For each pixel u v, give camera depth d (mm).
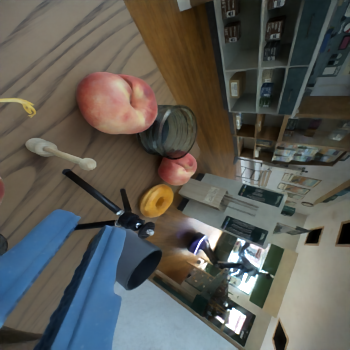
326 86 1844
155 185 376
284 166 3366
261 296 5476
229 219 1955
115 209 204
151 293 611
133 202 352
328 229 4287
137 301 530
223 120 2476
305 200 5269
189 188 2111
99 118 170
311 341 2964
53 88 177
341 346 2284
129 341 377
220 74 1835
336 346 2368
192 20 1263
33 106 169
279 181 4732
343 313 2514
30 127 173
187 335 476
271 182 5033
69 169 213
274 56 1494
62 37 168
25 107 163
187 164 336
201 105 1816
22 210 194
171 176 332
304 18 1123
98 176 260
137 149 306
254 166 4488
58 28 163
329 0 1006
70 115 199
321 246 4249
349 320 2346
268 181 5056
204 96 1799
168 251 2607
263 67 1554
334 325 2587
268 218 1832
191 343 452
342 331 2381
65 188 225
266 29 1332
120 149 275
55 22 160
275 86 2086
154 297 594
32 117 171
